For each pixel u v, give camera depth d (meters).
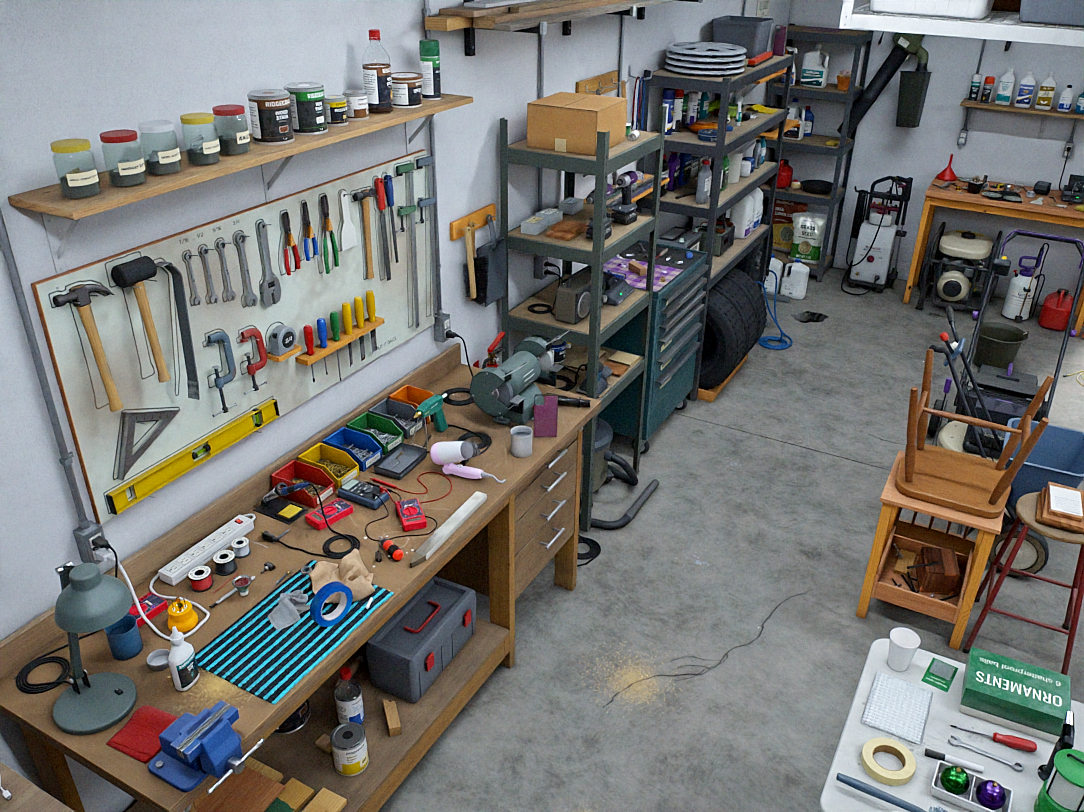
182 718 1.998
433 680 3.120
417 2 2.978
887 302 6.784
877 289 6.940
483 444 3.171
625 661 3.507
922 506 3.406
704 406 5.317
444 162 3.341
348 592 2.364
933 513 3.375
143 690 2.160
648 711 3.289
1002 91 6.219
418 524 2.728
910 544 3.889
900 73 6.607
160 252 2.305
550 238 3.726
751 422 5.160
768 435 5.035
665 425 5.115
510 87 3.612
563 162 3.483
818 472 4.710
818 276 7.123
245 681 2.186
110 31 2.051
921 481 3.494
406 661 2.954
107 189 1.989
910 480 3.482
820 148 6.707
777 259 7.285
